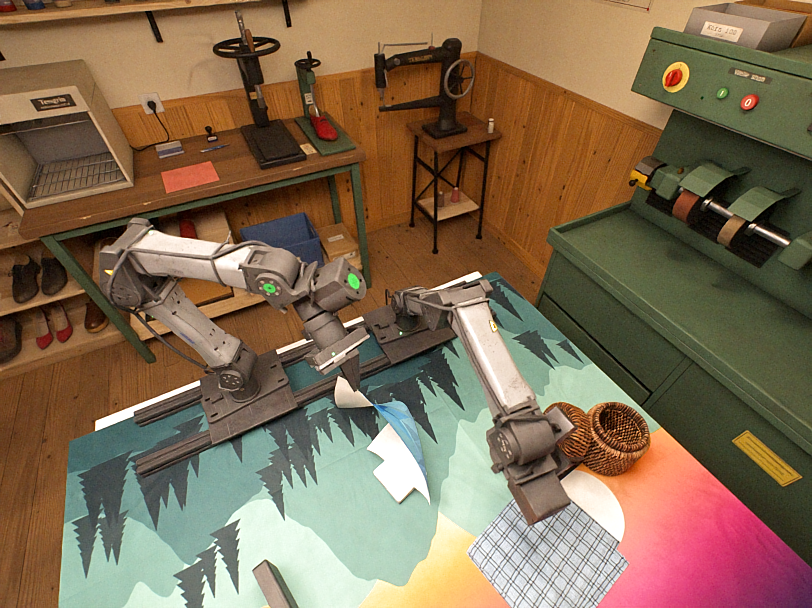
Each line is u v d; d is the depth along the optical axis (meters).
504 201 2.602
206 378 0.925
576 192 2.029
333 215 2.661
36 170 1.652
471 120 2.399
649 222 1.554
